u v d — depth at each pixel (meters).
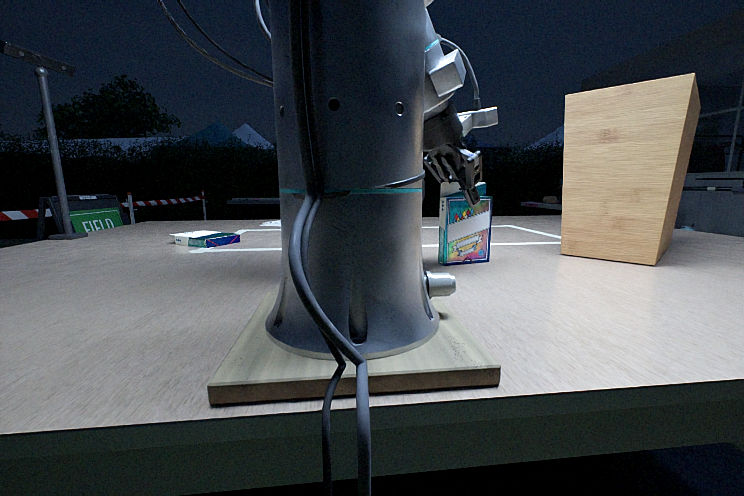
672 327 0.337
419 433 0.237
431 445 0.240
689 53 2.850
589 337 0.316
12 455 0.198
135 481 0.220
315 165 0.232
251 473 0.228
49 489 0.215
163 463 0.220
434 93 0.474
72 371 0.261
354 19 0.221
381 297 0.256
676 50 2.959
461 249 0.603
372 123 0.235
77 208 1.777
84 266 0.607
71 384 0.244
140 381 0.247
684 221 2.956
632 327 0.337
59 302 0.418
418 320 0.274
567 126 0.640
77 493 0.217
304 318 0.259
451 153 0.533
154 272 0.562
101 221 1.913
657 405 0.243
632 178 0.585
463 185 0.562
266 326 0.291
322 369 0.233
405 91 0.245
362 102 0.231
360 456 0.182
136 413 0.212
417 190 0.273
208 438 0.210
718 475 0.843
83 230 1.772
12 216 1.903
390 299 0.259
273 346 0.267
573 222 0.661
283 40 0.239
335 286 0.251
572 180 0.650
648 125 0.559
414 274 0.278
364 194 0.242
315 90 0.231
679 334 0.321
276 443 0.226
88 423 0.204
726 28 2.570
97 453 0.214
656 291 0.451
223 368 0.235
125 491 0.221
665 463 0.880
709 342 0.305
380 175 0.243
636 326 0.340
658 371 0.258
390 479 0.836
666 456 0.903
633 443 0.260
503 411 0.230
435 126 0.505
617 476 0.841
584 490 0.803
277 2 0.238
